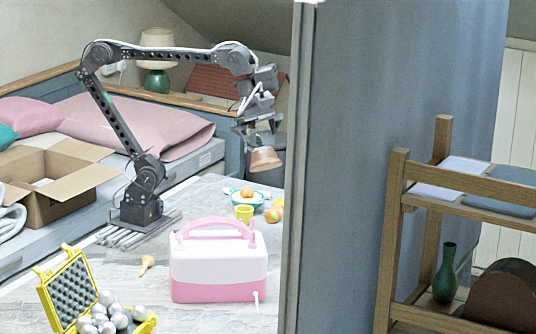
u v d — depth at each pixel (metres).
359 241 2.176
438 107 2.500
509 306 2.090
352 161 2.047
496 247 4.630
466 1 2.536
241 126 2.925
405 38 2.178
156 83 5.175
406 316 2.168
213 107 4.599
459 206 2.041
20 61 4.570
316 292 2.019
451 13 2.440
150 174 3.036
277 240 3.129
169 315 2.672
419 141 2.428
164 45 5.091
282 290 1.968
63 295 2.454
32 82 4.565
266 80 2.876
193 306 2.723
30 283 2.800
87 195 3.820
